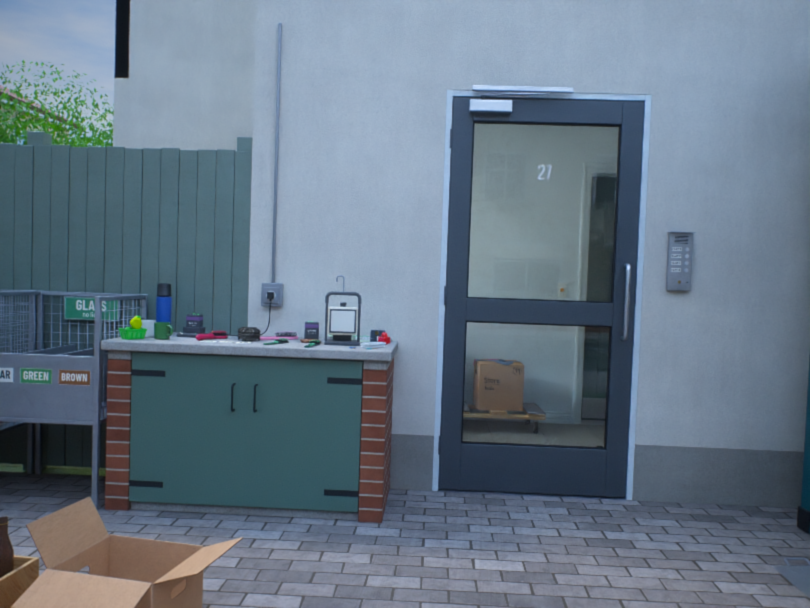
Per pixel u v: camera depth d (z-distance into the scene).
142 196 3.894
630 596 2.645
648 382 3.812
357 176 3.832
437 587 2.664
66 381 3.360
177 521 3.274
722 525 3.486
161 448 3.365
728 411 3.801
